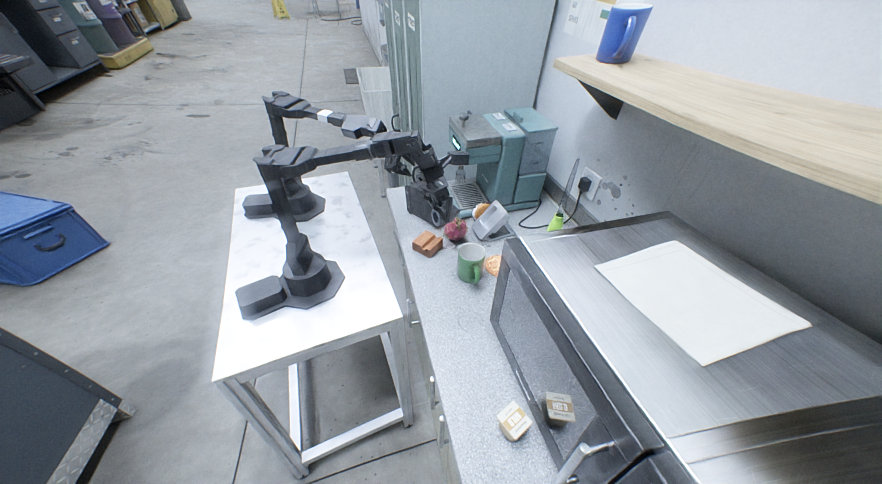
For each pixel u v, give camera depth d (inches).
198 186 116.55
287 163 29.12
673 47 30.51
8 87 146.32
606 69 29.61
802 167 17.00
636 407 16.38
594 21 38.64
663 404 16.47
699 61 28.66
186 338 72.21
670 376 17.53
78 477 52.16
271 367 34.55
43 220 82.55
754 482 14.54
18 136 136.43
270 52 257.92
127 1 246.75
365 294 40.31
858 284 22.63
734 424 16.06
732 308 20.88
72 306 78.75
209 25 311.23
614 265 23.39
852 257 22.60
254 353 34.39
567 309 20.77
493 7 41.47
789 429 16.10
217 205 108.51
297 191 51.55
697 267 23.45
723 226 28.55
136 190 113.44
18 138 135.29
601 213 41.59
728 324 19.99
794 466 15.09
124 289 82.22
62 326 75.01
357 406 61.50
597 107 39.69
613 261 23.68
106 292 81.59
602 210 41.34
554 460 23.81
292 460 49.14
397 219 45.98
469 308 34.45
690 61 29.30
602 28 37.65
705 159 29.05
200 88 190.26
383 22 162.05
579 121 42.99
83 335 73.29
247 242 47.21
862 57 21.34
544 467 24.21
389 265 89.14
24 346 47.41
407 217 46.38
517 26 43.54
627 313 20.40
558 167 48.79
